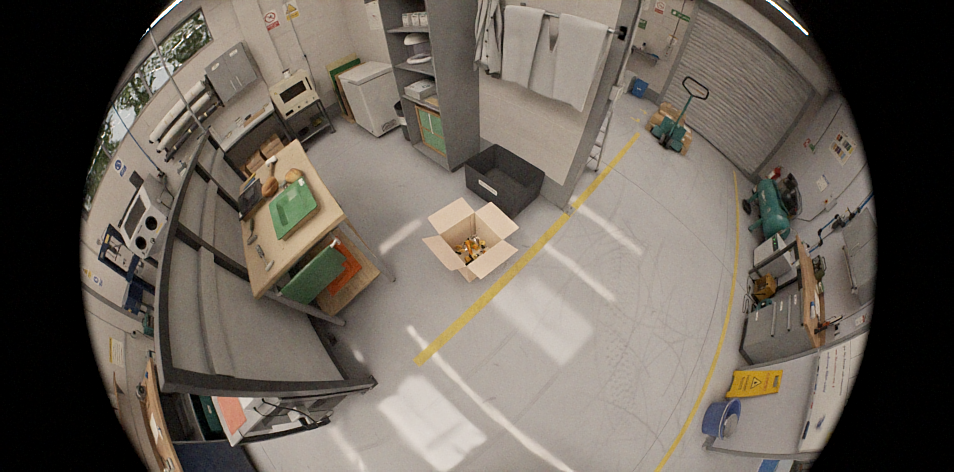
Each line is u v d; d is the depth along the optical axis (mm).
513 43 936
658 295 1557
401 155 2354
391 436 1144
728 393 1005
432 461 1070
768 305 1114
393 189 2110
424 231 1874
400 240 1839
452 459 1081
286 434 739
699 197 2101
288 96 2072
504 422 1206
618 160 2320
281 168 1131
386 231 1883
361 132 2666
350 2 1506
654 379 1246
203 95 952
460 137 1897
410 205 2007
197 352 294
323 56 2095
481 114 1837
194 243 473
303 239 857
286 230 822
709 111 2490
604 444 1065
